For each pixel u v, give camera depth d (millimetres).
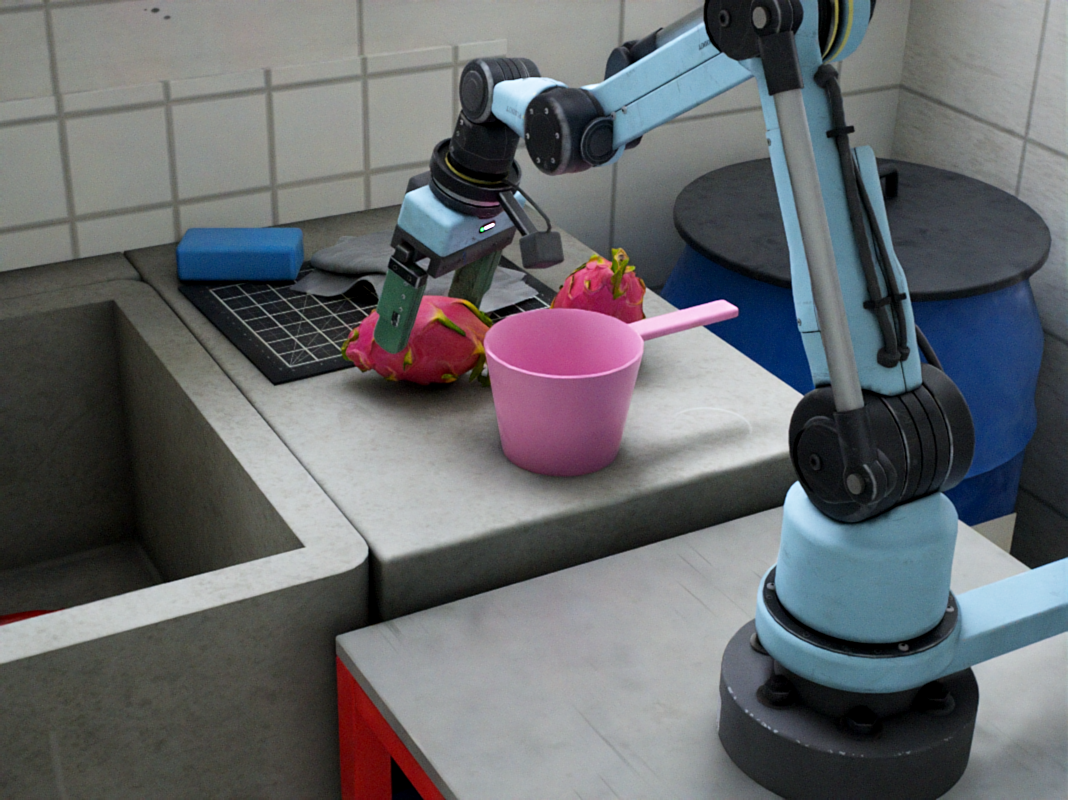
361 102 1696
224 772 1184
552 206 1869
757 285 1635
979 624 1030
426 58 1710
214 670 1142
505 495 1253
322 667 1186
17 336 1515
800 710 1022
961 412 960
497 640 1155
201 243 1564
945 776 1017
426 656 1137
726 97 1922
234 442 1314
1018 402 1695
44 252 1603
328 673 1191
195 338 1483
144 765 1148
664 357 1463
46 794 1119
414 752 1065
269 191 1689
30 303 1530
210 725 1160
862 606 973
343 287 1560
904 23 2002
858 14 939
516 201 1270
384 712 1099
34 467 1577
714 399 1396
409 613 1204
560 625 1172
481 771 1035
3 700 1072
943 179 1837
